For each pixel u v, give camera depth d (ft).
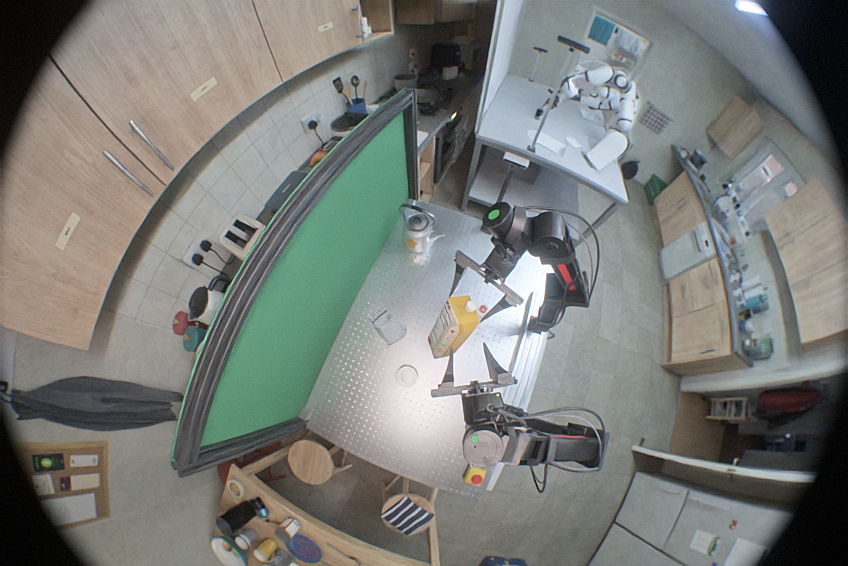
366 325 2.936
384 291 3.107
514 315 2.976
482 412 0.939
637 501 2.696
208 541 1.274
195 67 0.665
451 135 4.569
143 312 1.476
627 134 6.385
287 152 2.980
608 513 3.127
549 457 0.934
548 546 2.993
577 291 1.495
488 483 2.160
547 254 1.191
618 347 5.046
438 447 2.371
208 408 0.878
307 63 1.588
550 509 3.513
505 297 1.321
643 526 1.942
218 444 1.041
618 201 3.698
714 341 2.803
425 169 5.008
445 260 3.275
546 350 5.125
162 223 1.506
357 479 4.021
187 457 0.672
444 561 3.062
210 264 2.430
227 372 1.145
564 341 5.190
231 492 1.841
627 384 4.624
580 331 5.270
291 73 1.514
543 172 6.407
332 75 2.805
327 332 2.564
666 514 1.622
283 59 1.316
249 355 1.348
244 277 1.091
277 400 1.848
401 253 3.318
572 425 1.346
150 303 1.569
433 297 3.075
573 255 1.157
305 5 0.996
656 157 6.212
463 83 4.792
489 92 3.954
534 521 3.417
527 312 2.951
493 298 3.066
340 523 3.494
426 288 3.121
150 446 1.405
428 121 3.854
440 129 4.128
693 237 4.171
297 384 2.185
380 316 2.968
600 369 4.858
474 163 4.823
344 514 3.614
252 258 1.113
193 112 0.899
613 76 2.411
